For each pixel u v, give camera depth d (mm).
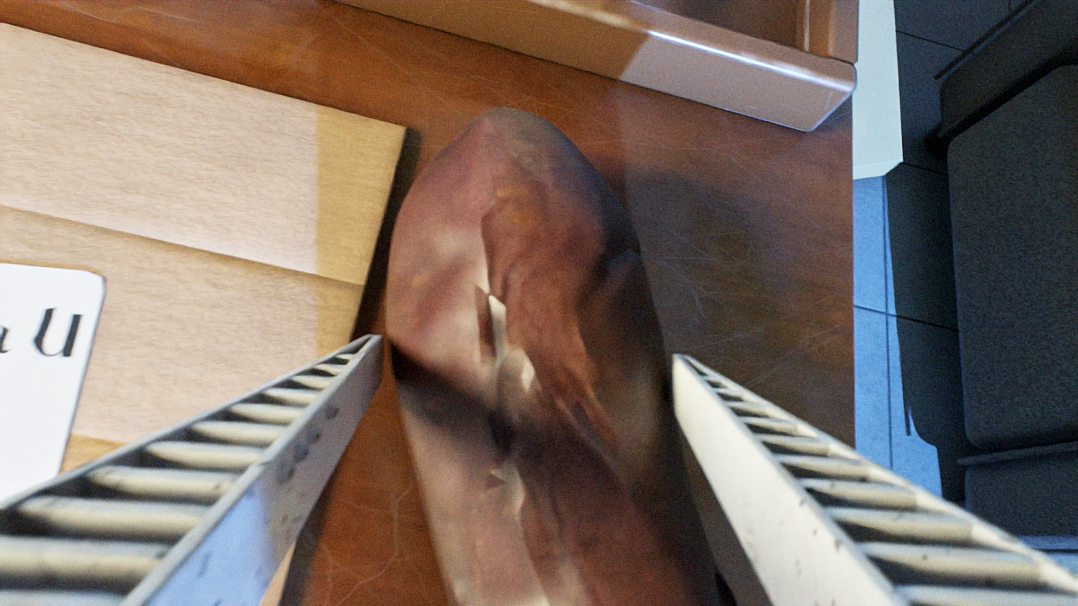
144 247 187
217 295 187
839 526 87
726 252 230
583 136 233
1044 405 889
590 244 153
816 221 241
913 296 1195
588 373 144
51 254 182
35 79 196
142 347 179
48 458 166
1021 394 925
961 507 1044
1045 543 859
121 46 209
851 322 231
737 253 230
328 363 141
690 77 234
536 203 151
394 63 227
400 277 163
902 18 1416
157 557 68
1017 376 937
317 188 203
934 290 1208
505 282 146
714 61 226
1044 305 922
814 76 226
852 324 231
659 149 238
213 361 181
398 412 191
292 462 100
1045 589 79
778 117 246
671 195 233
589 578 133
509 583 138
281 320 188
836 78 227
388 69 226
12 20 205
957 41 1427
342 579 175
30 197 186
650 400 155
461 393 147
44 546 69
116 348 178
